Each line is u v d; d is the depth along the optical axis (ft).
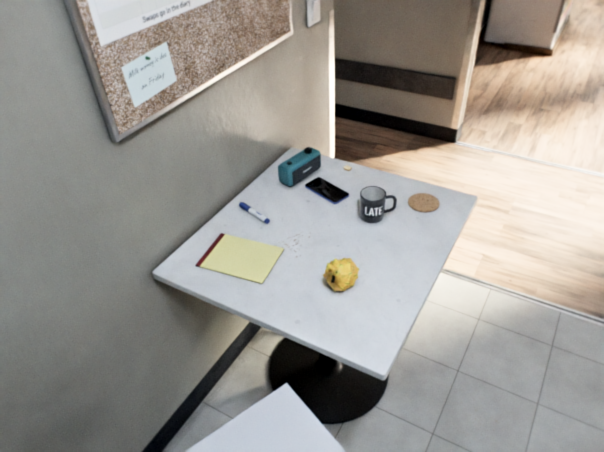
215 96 4.735
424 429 5.880
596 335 6.794
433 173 9.949
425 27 9.670
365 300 4.273
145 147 4.147
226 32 4.486
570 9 15.766
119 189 4.038
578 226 8.531
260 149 5.724
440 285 7.627
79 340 4.162
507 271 7.791
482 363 6.535
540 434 5.772
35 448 4.102
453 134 10.705
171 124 4.332
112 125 3.699
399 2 9.638
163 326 5.133
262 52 5.069
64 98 3.361
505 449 5.657
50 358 3.948
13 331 3.572
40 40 3.097
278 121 5.883
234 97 4.998
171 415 5.802
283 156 6.124
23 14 2.959
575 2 17.796
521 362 6.521
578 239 8.281
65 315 3.948
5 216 3.250
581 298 7.306
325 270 4.296
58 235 3.658
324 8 6.014
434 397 6.191
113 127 3.713
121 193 4.070
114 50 3.508
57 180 3.508
